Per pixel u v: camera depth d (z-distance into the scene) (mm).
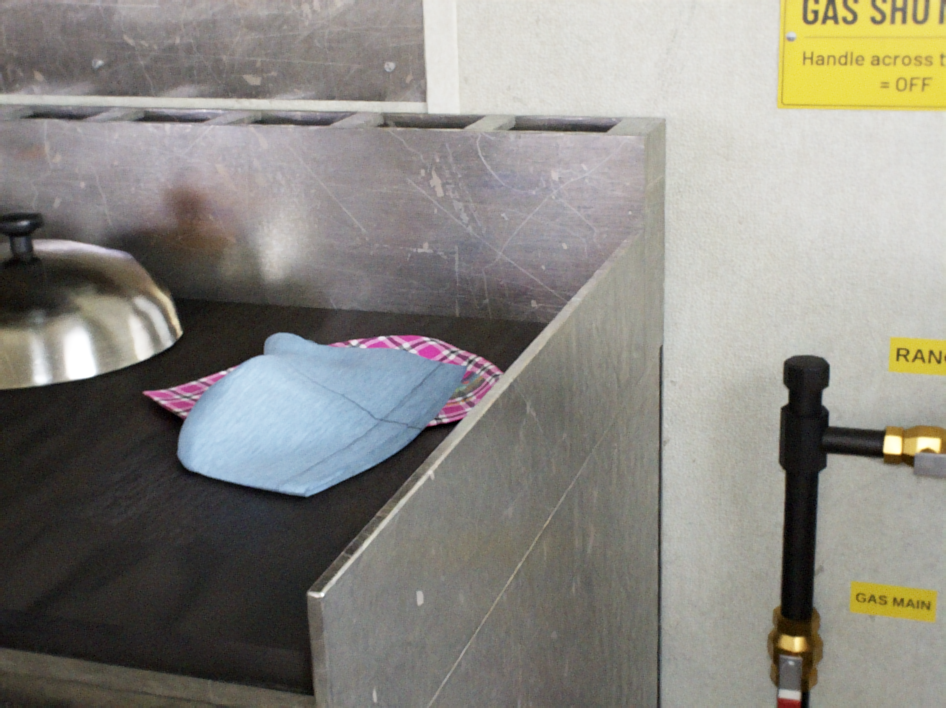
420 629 684
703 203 1186
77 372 1062
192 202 1223
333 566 593
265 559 780
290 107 1275
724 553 1279
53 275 1091
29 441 954
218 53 1279
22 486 884
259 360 921
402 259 1178
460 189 1142
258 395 908
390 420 946
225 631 708
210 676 706
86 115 1311
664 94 1168
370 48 1233
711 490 1264
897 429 1145
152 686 715
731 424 1239
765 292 1193
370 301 1199
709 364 1228
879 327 1172
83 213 1260
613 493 1066
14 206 1281
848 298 1173
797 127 1143
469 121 1197
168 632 709
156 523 827
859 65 1112
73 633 729
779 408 1221
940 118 1107
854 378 1192
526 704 875
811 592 1209
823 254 1168
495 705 812
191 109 1276
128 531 819
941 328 1157
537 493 865
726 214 1183
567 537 943
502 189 1131
